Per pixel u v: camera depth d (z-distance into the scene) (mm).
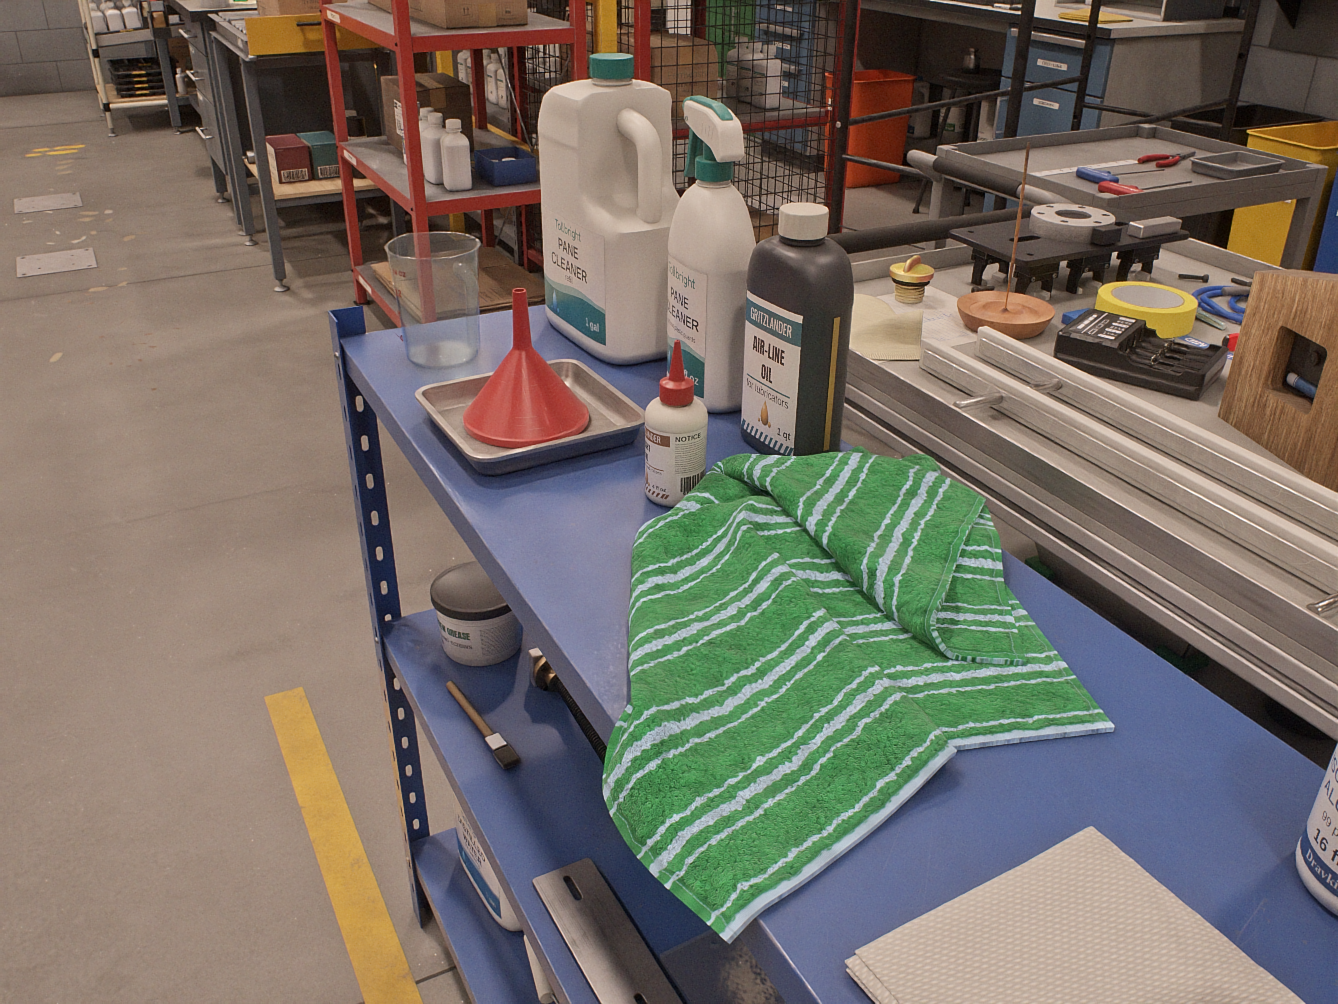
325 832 1810
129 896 1690
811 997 523
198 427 3106
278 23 3633
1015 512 991
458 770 1194
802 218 896
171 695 2104
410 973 1580
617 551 860
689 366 1069
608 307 1145
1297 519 911
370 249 4557
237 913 1667
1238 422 1057
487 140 3745
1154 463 934
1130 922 547
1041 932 542
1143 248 1410
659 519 848
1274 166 2133
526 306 995
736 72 3642
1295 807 629
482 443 1009
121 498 2755
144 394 3296
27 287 4125
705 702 690
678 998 946
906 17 5639
